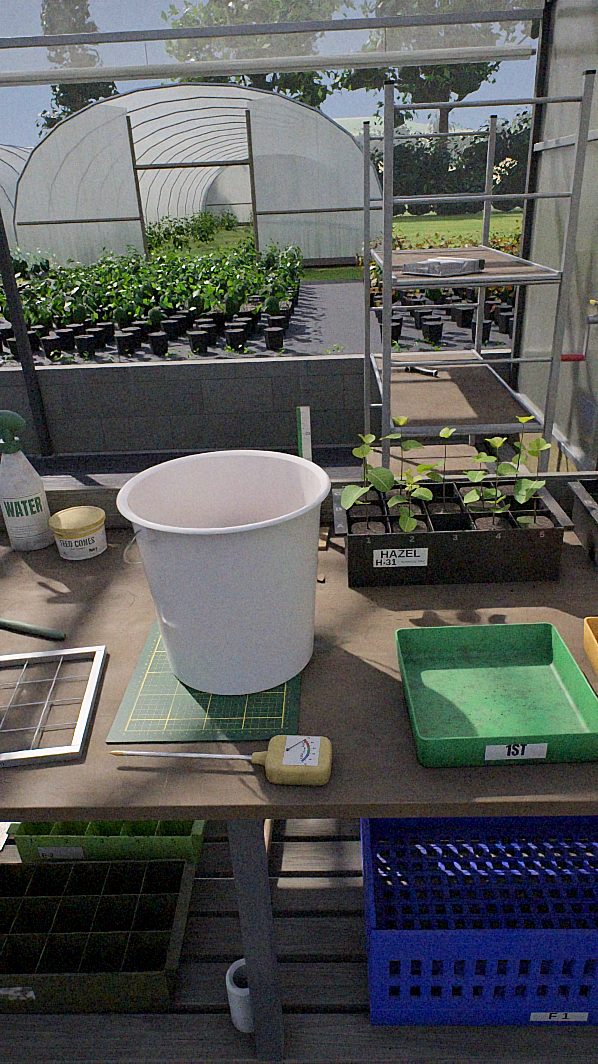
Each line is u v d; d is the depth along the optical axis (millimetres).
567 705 890
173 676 979
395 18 3450
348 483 1382
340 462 4203
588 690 852
